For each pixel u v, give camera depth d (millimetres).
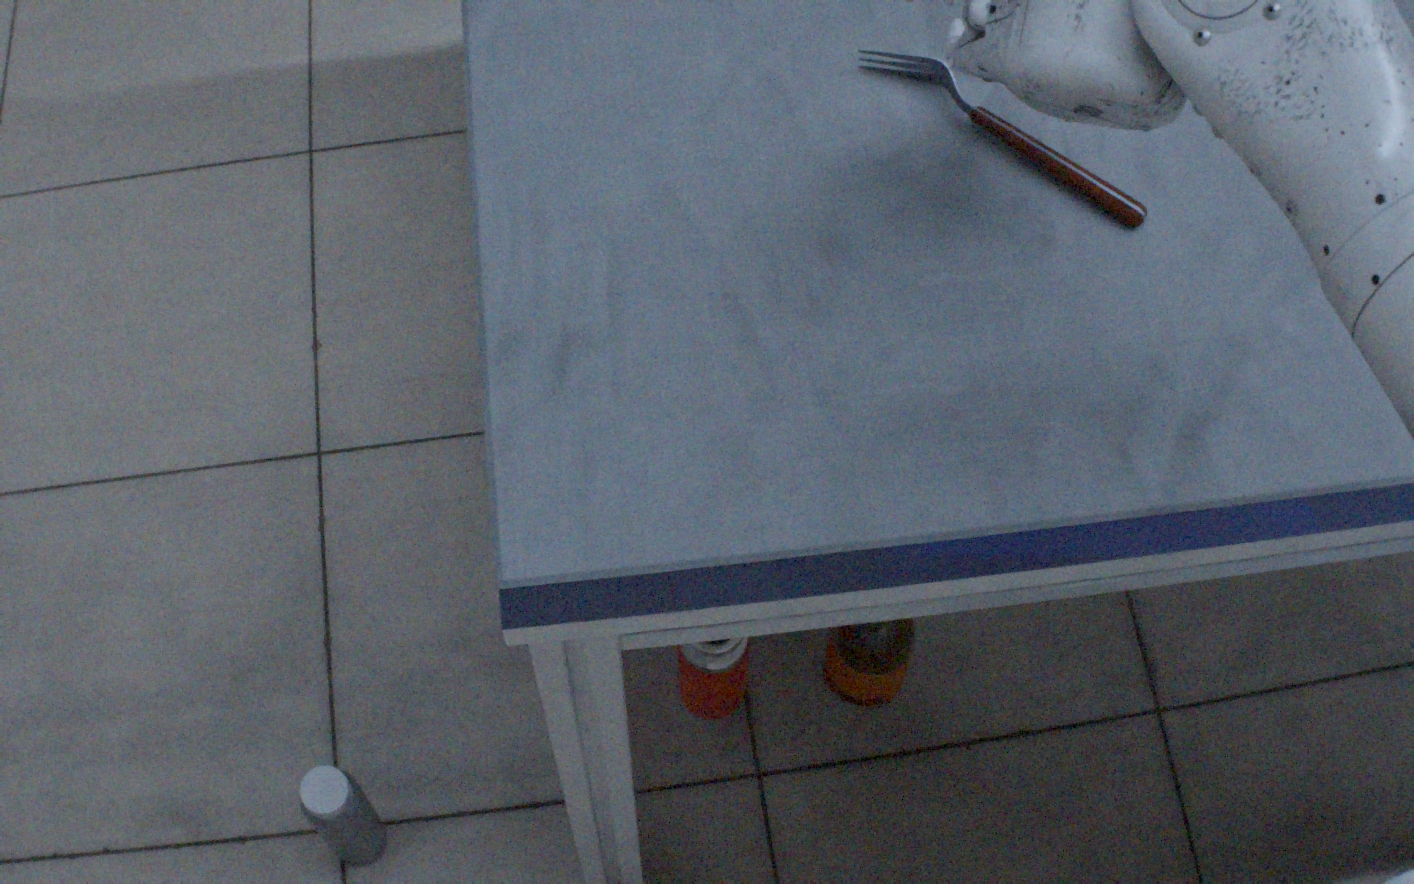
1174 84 623
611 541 836
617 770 1078
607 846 1296
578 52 991
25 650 1566
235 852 1477
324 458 1675
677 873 1479
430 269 1788
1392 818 1506
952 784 1523
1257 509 851
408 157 1861
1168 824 1504
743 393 879
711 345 893
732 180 946
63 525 1633
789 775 1525
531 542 835
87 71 1924
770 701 1560
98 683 1552
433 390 1715
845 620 888
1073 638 1594
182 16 1967
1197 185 952
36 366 1723
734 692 1490
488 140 958
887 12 1011
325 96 1904
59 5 1978
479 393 1715
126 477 1660
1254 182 955
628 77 982
